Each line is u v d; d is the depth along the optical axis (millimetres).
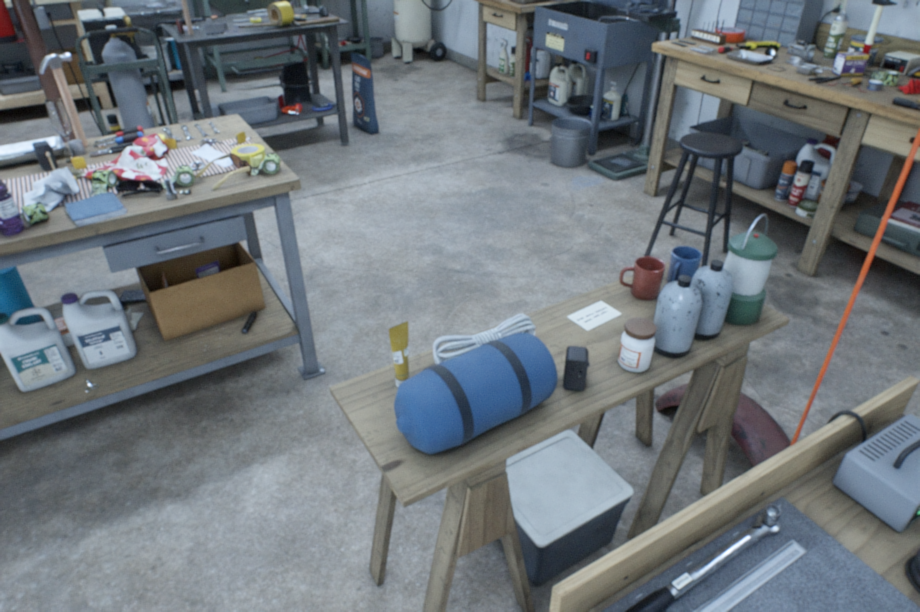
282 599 1838
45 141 2213
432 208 3920
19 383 2205
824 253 3442
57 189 1993
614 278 3248
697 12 4100
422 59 6912
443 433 1226
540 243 3551
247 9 5793
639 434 2319
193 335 2495
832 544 1008
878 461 1052
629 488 1854
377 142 4856
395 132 5035
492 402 1270
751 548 1003
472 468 1279
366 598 1839
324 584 1876
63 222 1908
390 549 1970
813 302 3061
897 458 1033
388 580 1885
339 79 4536
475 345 1516
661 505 1861
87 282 3246
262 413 2463
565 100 4916
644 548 920
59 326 2430
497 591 1855
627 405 2487
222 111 4358
